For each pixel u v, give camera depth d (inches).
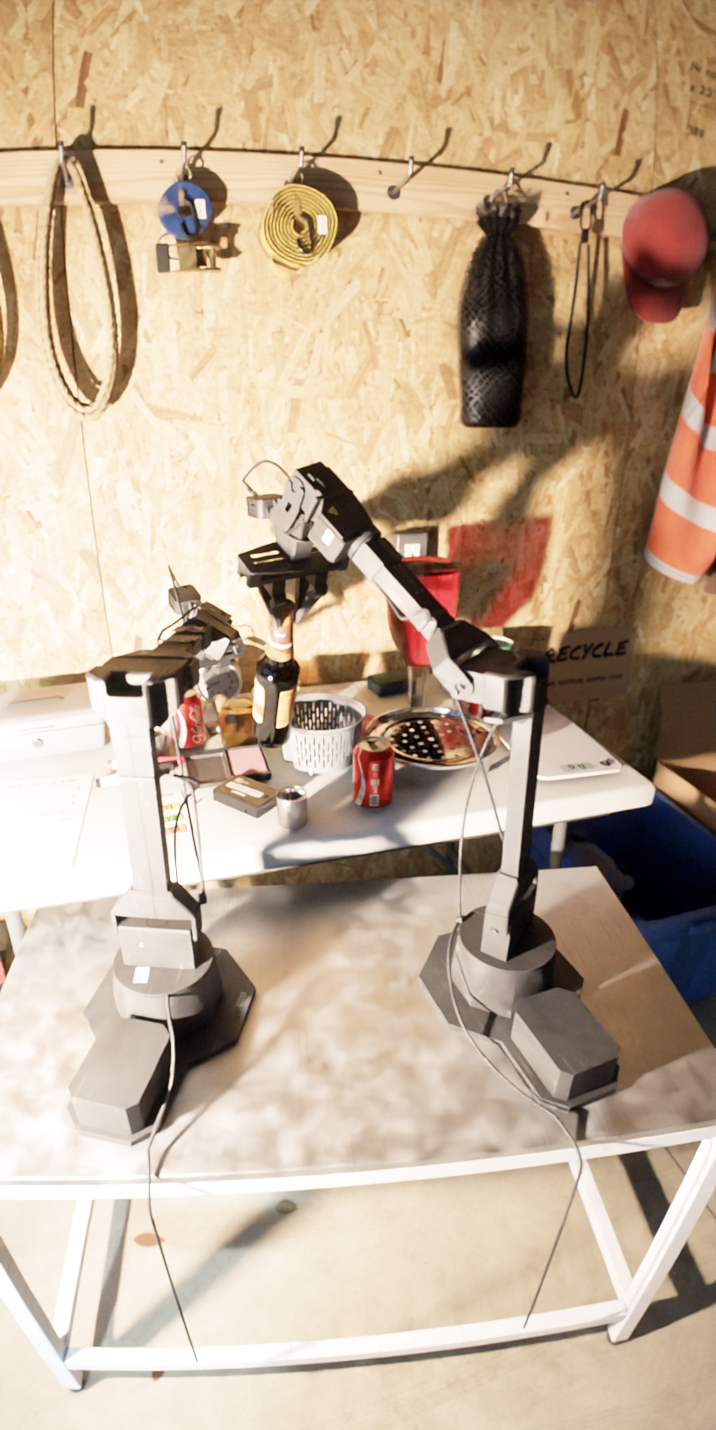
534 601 67.45
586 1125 28.49
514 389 54.06
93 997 34.75
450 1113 29.27
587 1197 44.08
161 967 32.87
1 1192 26.63
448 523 61.88
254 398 53.49
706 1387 35.86
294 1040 32.90
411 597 30.20
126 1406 36.34
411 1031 33.35
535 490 62.71
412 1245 46.26
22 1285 31.15
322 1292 43.37
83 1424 34.99
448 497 60.88
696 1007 65.28
